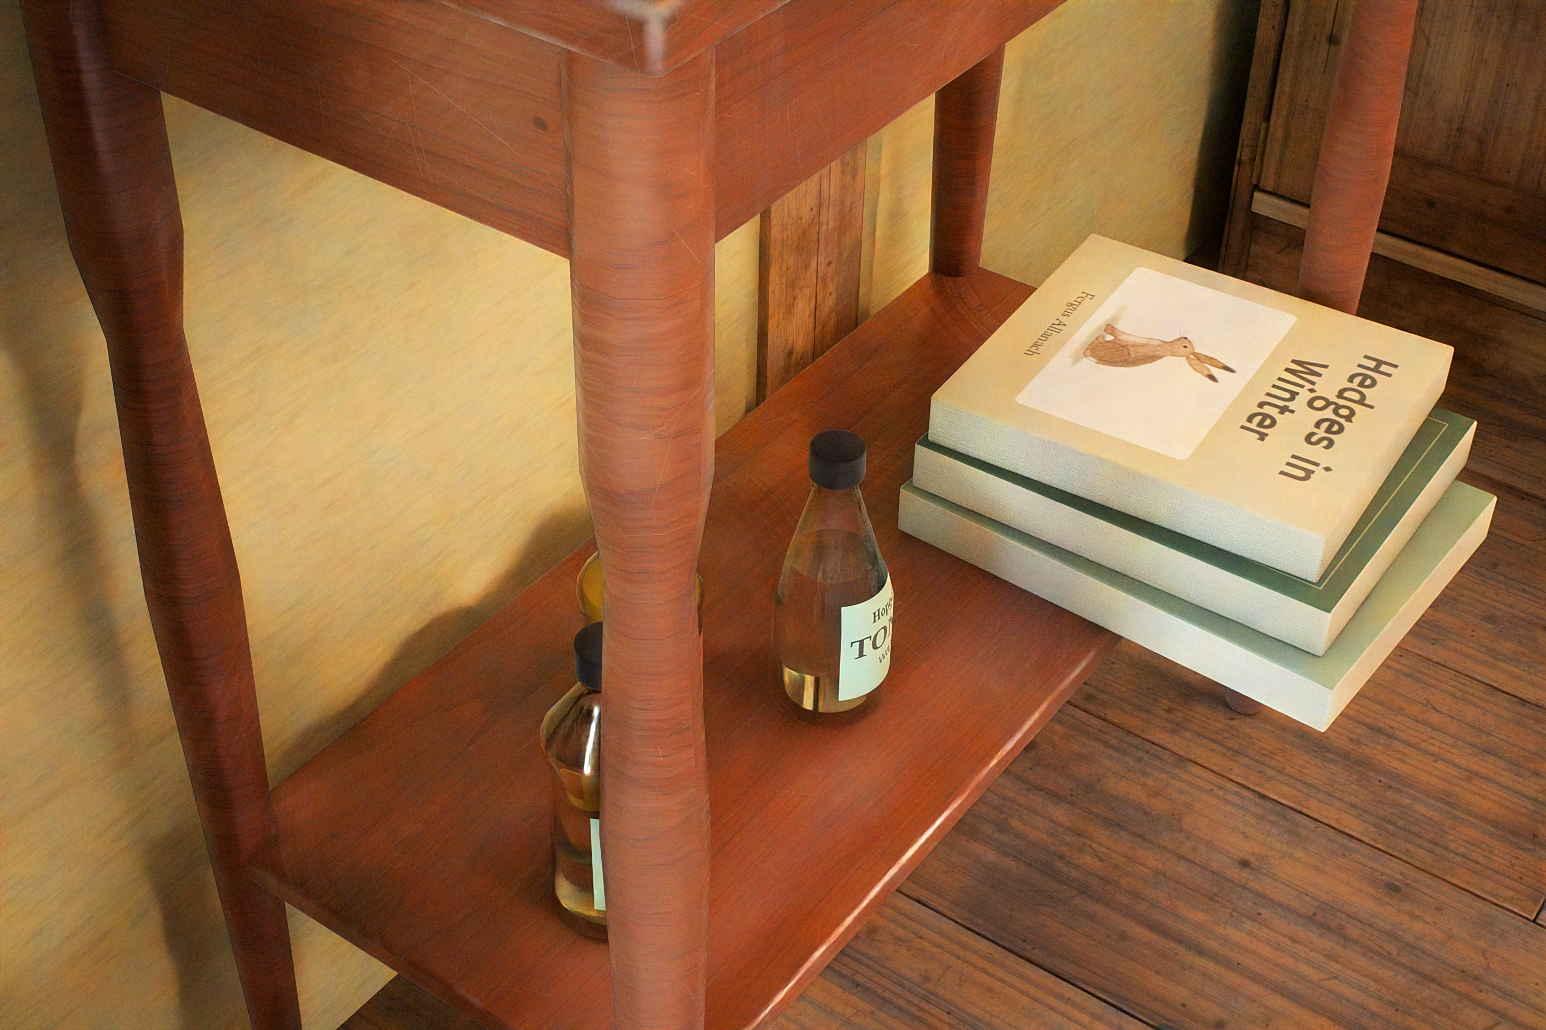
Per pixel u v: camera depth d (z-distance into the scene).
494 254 1.099
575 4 0.579
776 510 1.228
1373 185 1.210
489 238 1.091
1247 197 1.824
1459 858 1.369
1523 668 1.509
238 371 0.976
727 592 1.172
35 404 0.884
